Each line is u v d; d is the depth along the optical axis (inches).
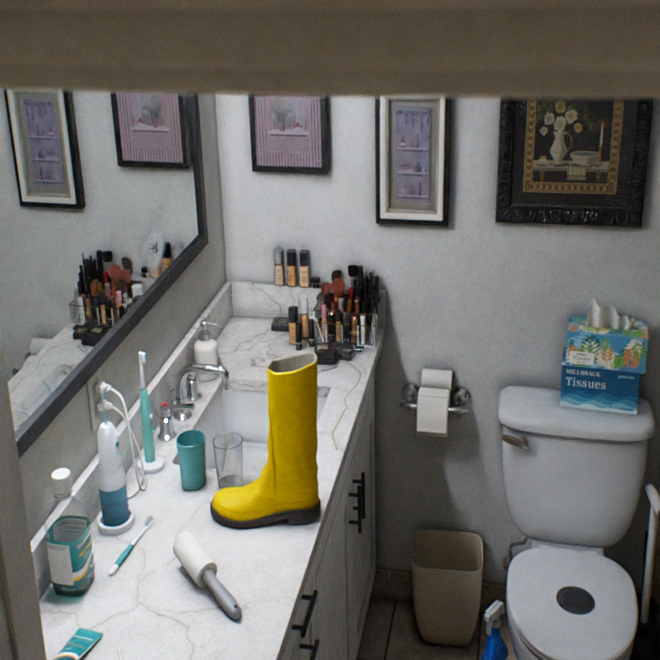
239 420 109.19
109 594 76.04
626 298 111.08
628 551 121.72
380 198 112.40
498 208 109.96
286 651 78.82
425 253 114.94
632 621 100.93
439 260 114.82
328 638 99.11
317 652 92.09
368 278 117.73
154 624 72.79
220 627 72.20
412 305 117.54
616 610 102.31
